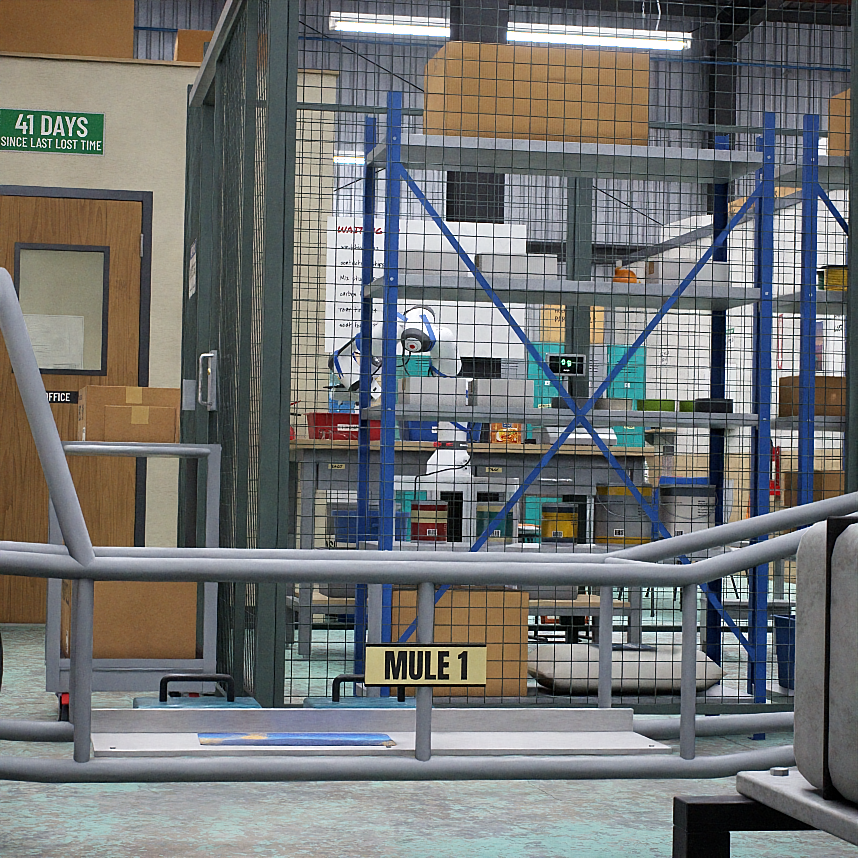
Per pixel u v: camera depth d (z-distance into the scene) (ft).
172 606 19.597
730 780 17.098
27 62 33.537
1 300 10.954
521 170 20.883
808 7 73.844
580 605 28.476
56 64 33.621
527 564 11.286
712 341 21.483
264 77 20.124
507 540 20.377
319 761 11.043
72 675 12.494
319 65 70.485
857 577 5.250
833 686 5.390
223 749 11.066
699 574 11.433
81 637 10.825
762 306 20.050
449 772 11.147
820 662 5.483
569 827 14.564
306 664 27.268
